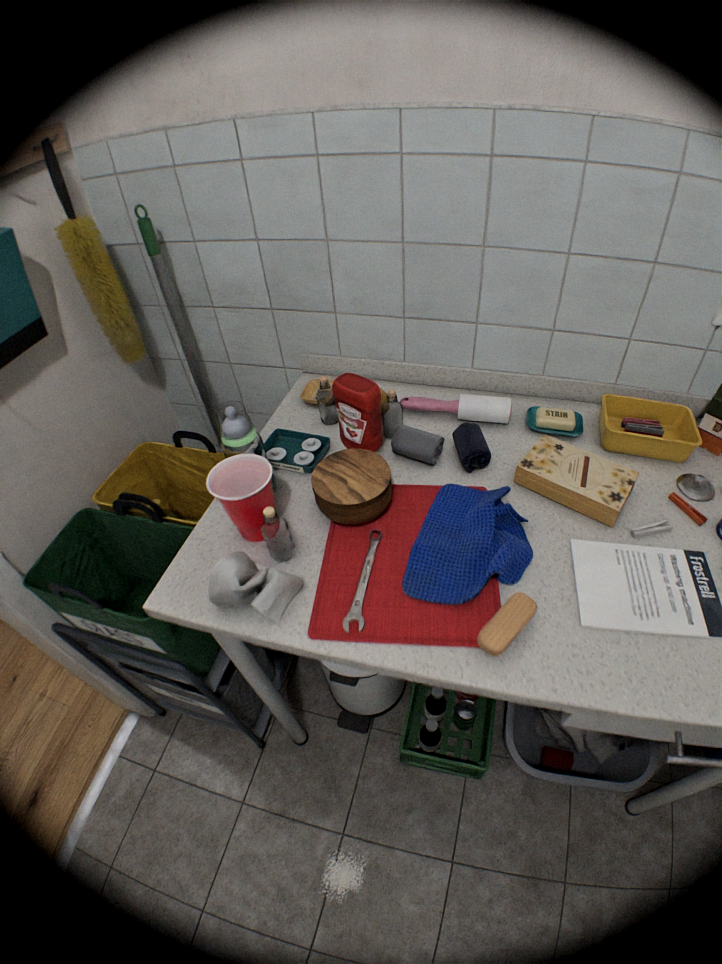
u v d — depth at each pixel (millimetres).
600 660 545
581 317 819
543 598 612
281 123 691
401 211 760
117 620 786
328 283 891
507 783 1187
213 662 988
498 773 1207
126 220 875
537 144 637
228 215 829
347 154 710
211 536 709
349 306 917
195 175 783
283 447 856
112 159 781
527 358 907
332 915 972
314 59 611
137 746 1271
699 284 719
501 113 617
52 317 840
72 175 796
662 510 715
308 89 646
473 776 1185
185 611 614
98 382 993
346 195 760
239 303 970
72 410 934
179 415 1281
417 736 1280
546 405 929
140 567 1077
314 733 1304
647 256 712
